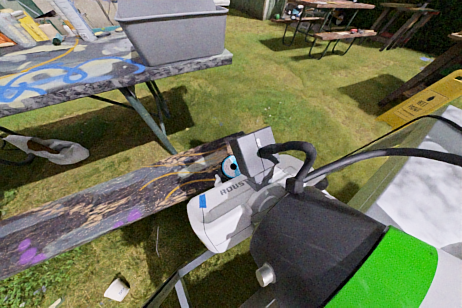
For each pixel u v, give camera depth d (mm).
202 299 582
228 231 113
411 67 2281
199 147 583
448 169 182
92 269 640
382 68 2244
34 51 467
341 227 60
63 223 398
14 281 580
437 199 155
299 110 1393
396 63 2423
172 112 1306
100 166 997
